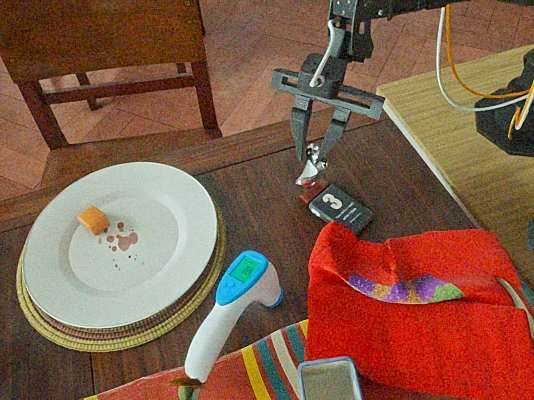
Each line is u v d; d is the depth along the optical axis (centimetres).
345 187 70.1
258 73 210.8
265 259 53.8
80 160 117.4
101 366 55.3
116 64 107.8
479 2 236.6
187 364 50.7
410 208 66.9
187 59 107.5
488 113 101.5
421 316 55.6
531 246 37.9
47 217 66.9
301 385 48.1
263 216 67.7
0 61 229.6
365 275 59.4
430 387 51.2
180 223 66.2
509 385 50.8
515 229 83.6
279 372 53.4
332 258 59.3
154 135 122.1
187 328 57.6
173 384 36.5
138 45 105.4
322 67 48.3
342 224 62.9
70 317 56.7
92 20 101.1
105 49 105.5
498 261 59.7
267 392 52.2
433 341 53.9
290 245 64.3
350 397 50.6
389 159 73.1
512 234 82.9
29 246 63.7
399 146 74.7
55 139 118.7
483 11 231.2
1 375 55.3
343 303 57.5
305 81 50.4
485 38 217.0
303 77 50.2
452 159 94.9
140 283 60.7
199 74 110.8
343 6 56.2
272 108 195.2
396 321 55.5
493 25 223.1
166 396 52.5
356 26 55.1
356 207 65.8
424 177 70.4
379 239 64.0
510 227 83.9
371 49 57.6
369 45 57.2
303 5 245.1
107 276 61.7
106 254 63.9
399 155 73.5
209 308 59.1
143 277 61.2
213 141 78.1
